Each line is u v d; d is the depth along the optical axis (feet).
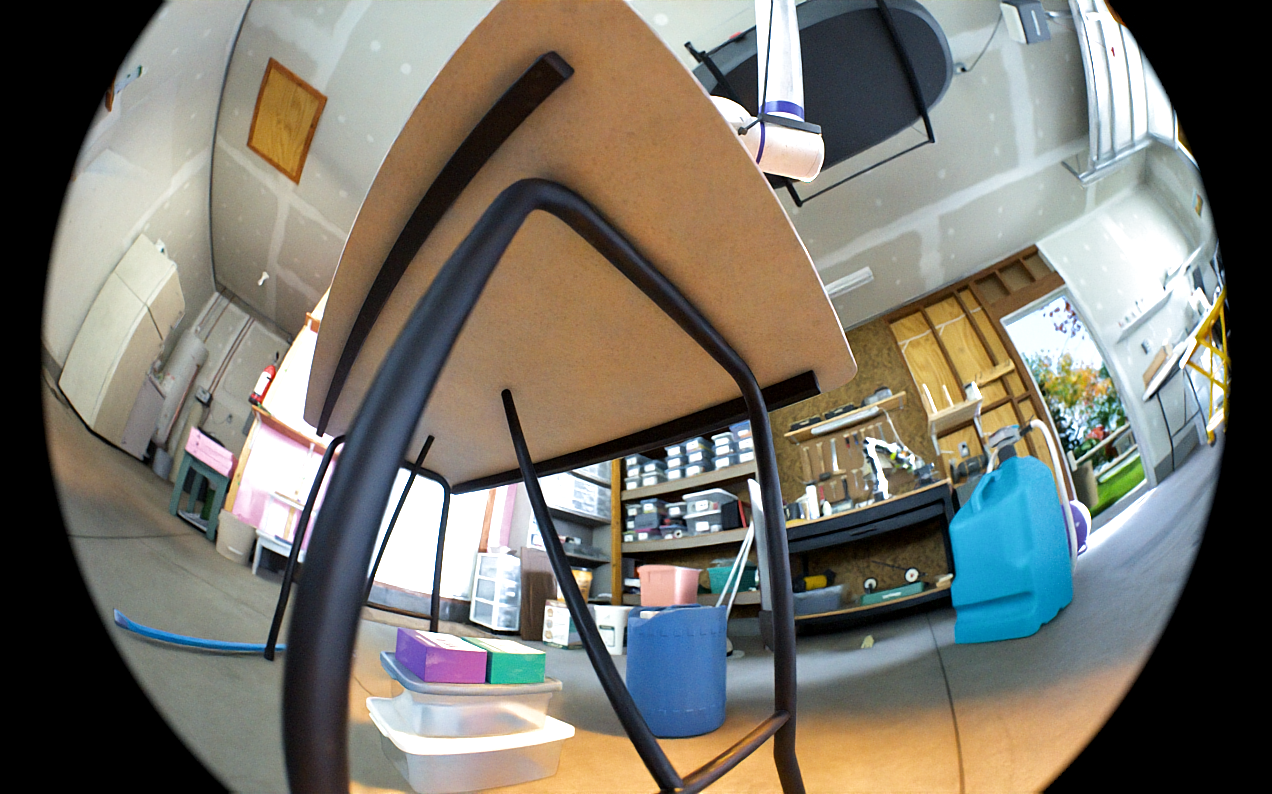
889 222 7.175
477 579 7.412
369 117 5.272
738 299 1.212
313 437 5.821
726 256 1.068
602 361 1.529
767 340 1.380
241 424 8.993
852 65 3.276
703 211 0.945
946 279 8.277
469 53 0.574
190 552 1.700
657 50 0.597
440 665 1.167
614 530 10.286
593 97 0.694
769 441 1.367
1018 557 1.886
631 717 0.540
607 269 1.130
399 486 7.139
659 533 10.625
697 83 0.658
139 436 3.075
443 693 1.031
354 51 3.915
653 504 10.531
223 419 8.260
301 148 5.354
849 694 2.113
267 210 6.513
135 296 2.377
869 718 1.443
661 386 1.671
